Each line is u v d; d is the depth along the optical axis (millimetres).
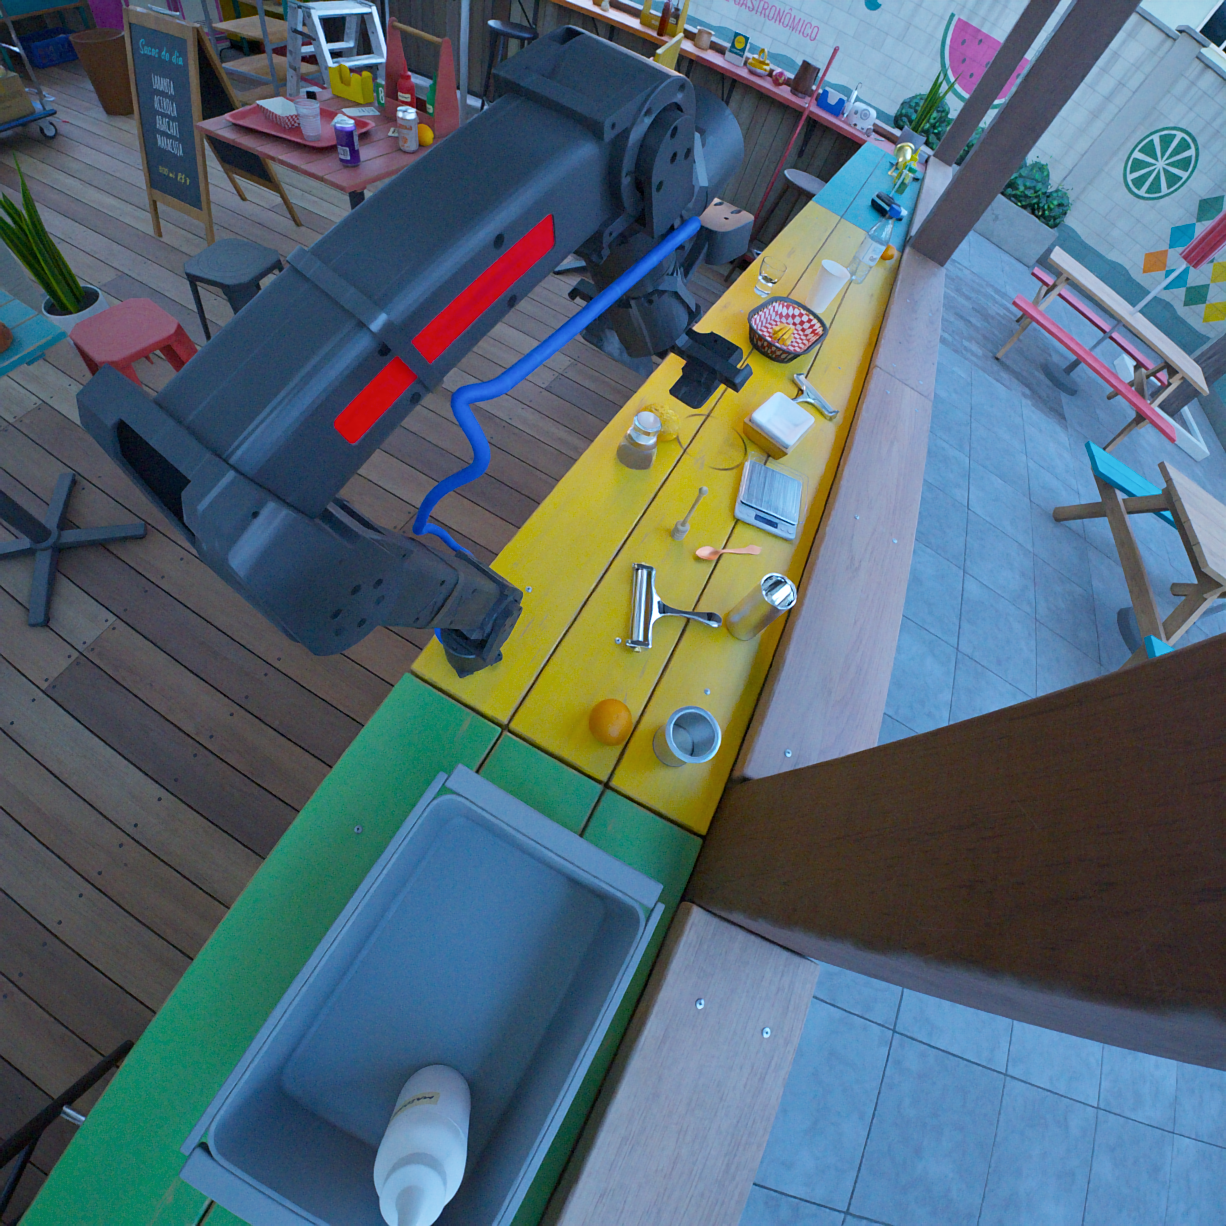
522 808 401
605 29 2723
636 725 573
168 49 1380
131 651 1219
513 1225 331
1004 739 234
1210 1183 1258
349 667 1383
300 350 141
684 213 257
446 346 180
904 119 5219
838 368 1052
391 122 1511
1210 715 146
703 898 454
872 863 275
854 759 356
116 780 1079
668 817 533
